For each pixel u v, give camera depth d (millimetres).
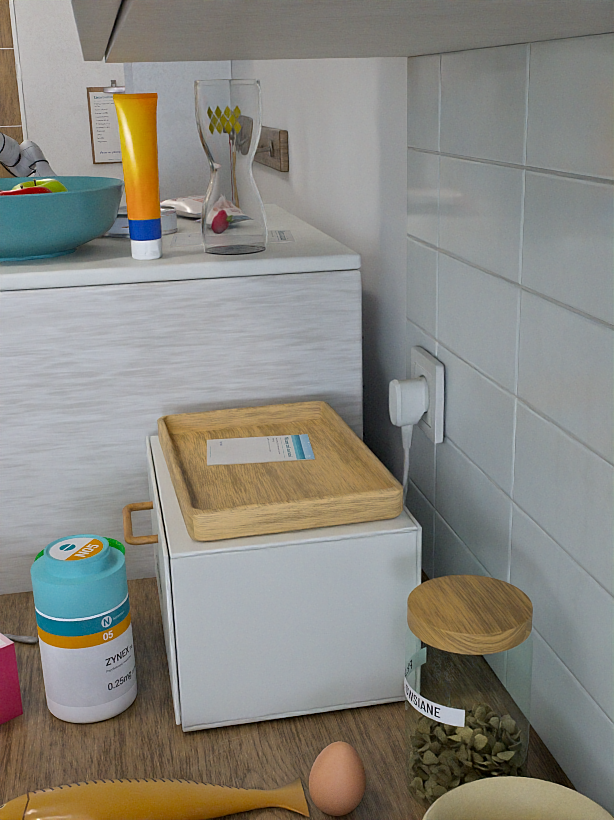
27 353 1061
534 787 701
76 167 4302
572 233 701
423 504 1107
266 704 863
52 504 1114
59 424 1090
